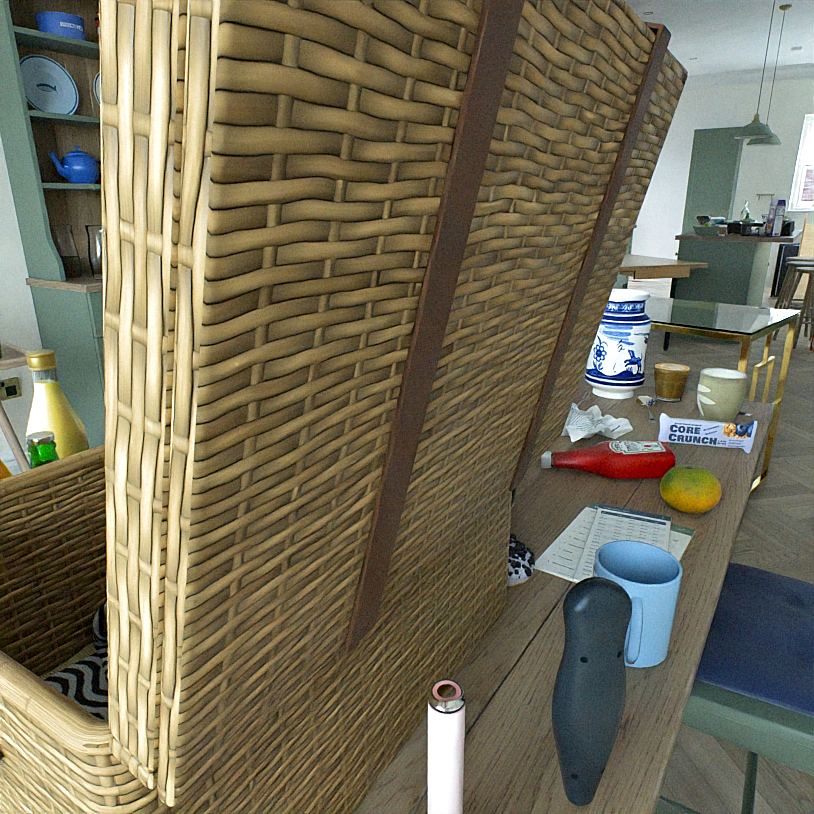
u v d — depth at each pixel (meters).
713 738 1.410
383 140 0.181
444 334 0.265
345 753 0.424
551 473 1.021
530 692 0.564
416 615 0.486
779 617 1.054
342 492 0.248
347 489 0.251
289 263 0.168
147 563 0.192
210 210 0.139
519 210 0.290
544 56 0.249
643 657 0.585
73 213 2.639
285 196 0.156
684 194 9.199
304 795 0.388
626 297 1.325
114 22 0.136
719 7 5.624
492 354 0.337
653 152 0.468
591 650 0.407
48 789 0.300
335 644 0.308
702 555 0.781
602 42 0.296
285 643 0.258
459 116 0.211
